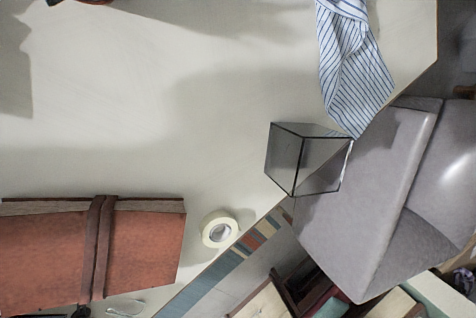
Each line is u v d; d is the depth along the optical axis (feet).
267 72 0.842
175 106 0.754
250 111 0.880
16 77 0.571
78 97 0.636
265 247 4.964
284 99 0.922
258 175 1.029
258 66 0.818
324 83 0.910
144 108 0.717
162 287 1.063
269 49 0.809
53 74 0.596
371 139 1.961
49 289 0.733
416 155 1.662
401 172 1.757
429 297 3.111
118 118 0.698
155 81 0.699
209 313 5.095
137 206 0.782
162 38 0.661
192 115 0.791
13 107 0.591
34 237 0.646
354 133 1.167
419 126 1.595
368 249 2.150
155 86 0.705
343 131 1.145
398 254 2.704
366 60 1.002
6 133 0.607
